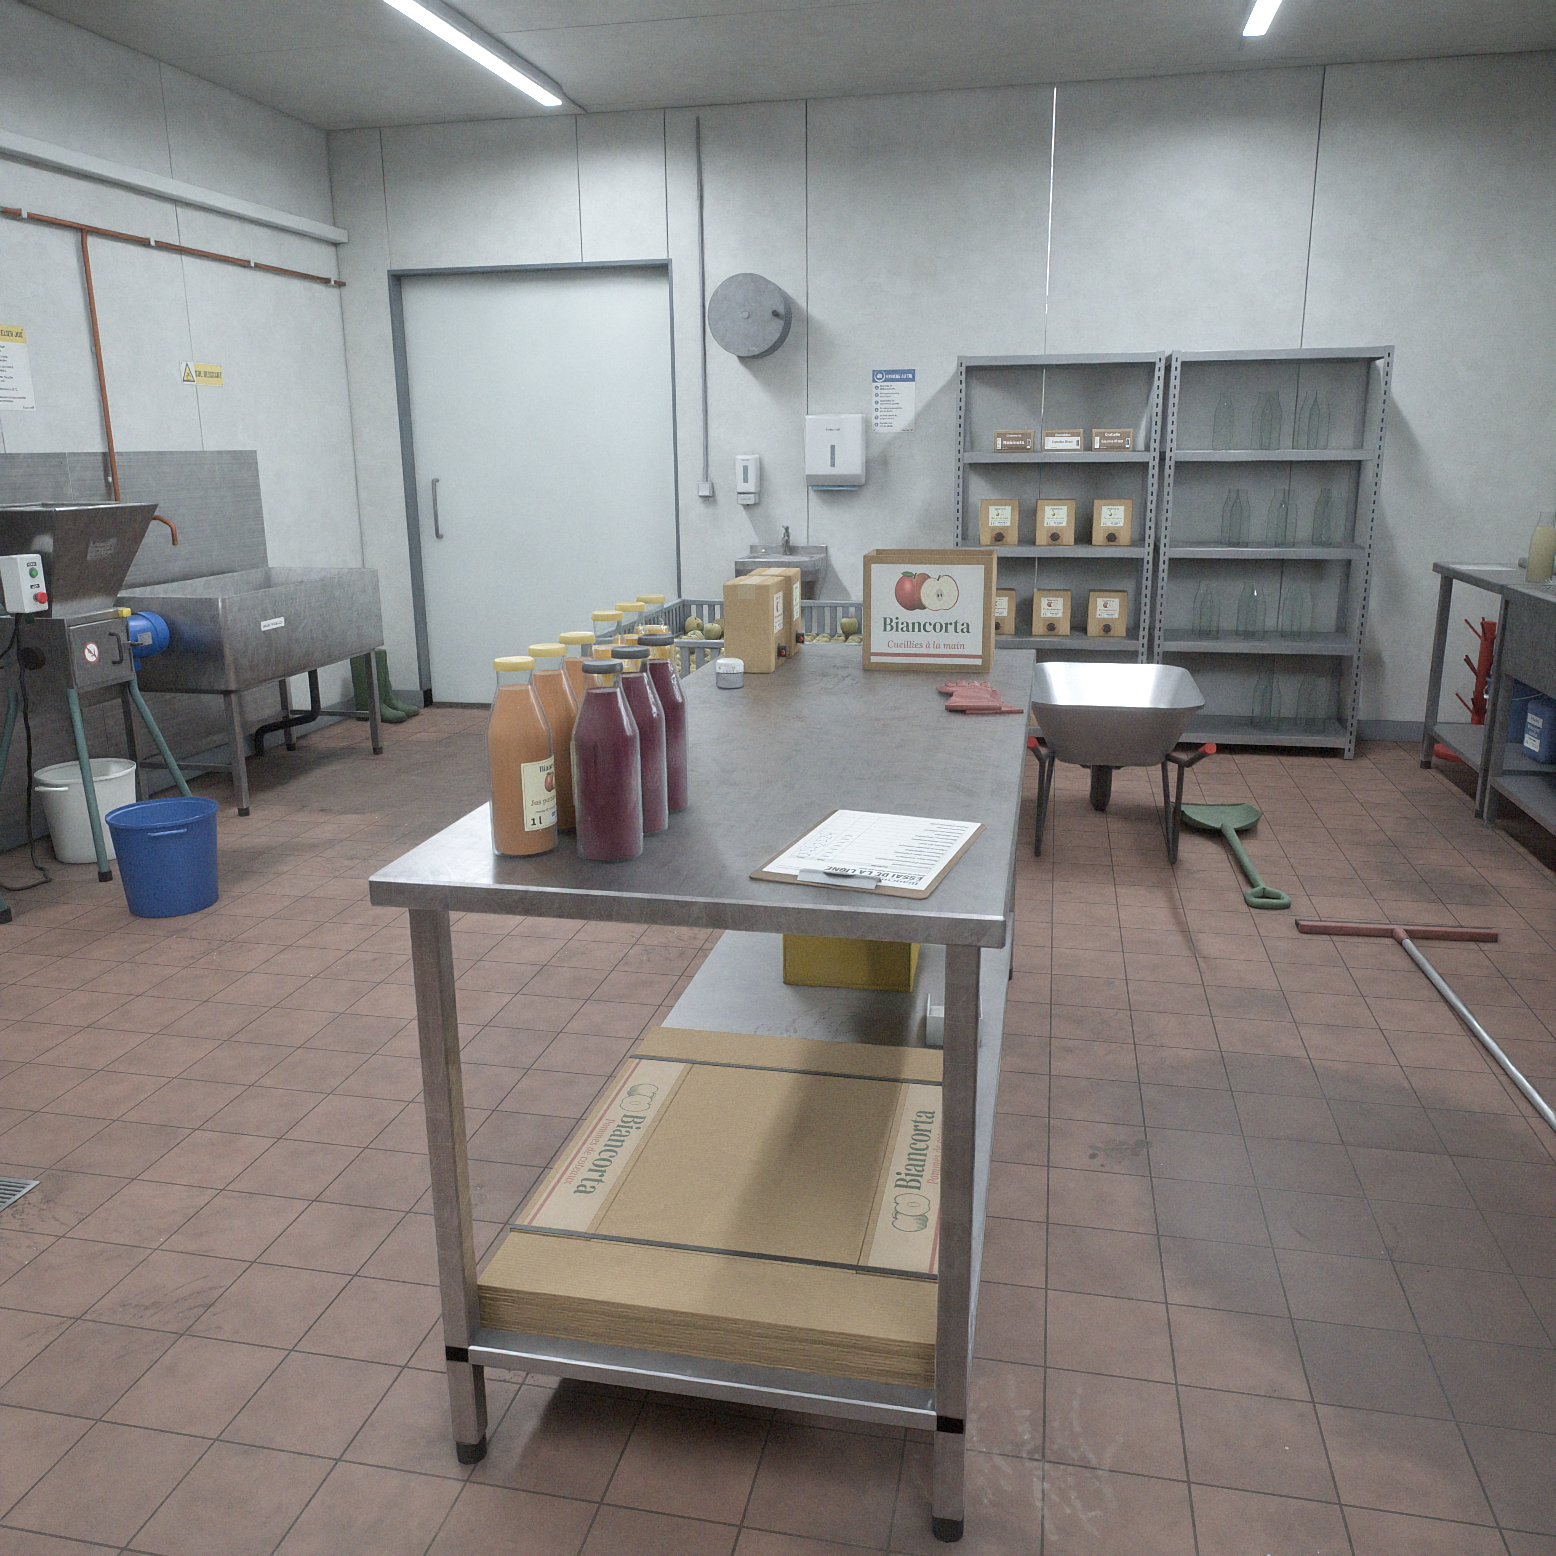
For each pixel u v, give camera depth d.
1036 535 6.090
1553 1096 2.886
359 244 6.758
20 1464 1.884
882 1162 2.148
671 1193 2.064
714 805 1.948
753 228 6.329
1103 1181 2.574
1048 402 6.239
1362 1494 1.805
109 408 5.220
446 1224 1.781
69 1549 1.738
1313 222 5.822
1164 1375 2.039
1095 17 4.998
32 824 4.905
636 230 6.448
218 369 5.880
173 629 5.008
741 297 6.177
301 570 6.141
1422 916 3.977
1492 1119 2.792
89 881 4.431
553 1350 1.815
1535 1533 1.738
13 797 4.815
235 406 6.016
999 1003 2.920
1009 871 1.640
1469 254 5.725
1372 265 5.814
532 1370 1.811
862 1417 1.716
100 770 4.830
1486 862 4.474
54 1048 3.195
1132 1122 2.795
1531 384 5.796
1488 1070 3.007
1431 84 5.602
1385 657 6.198
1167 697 4.933
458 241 6.646
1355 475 6.029
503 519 7.076
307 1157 2.692
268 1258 2.358
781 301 6.143
